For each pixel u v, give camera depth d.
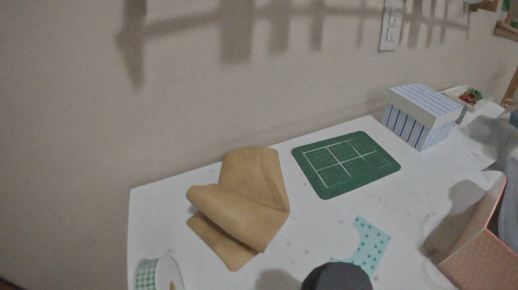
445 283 0.182
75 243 0.354
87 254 0.387
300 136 0.440
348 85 0.437
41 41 0.167
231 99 0.344
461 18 0.483
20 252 0.288
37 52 0.171
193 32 0.259
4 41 0.139
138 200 0.313
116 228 0.385
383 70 0.458
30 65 0.173
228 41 0.287
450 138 0.409
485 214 0.170
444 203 0.276
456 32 0.510
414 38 0.442
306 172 0.352
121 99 0.263
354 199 0.304
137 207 0.302
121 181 0.333
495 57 0.815
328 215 0.286
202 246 0.254
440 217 0.257
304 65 0.364
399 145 0.399
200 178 0.353
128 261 0.228
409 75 0.515
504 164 0.205
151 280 0.154
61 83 0.207
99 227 0.363
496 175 0.302
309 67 0.371
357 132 0.436
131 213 0.292
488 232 0.138
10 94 0.172
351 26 0.354
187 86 0.300
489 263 0.137
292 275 0.221
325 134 0.440
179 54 0.268
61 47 0.185
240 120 0.375
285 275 0.222
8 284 0.306
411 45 0.451
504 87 1.327
